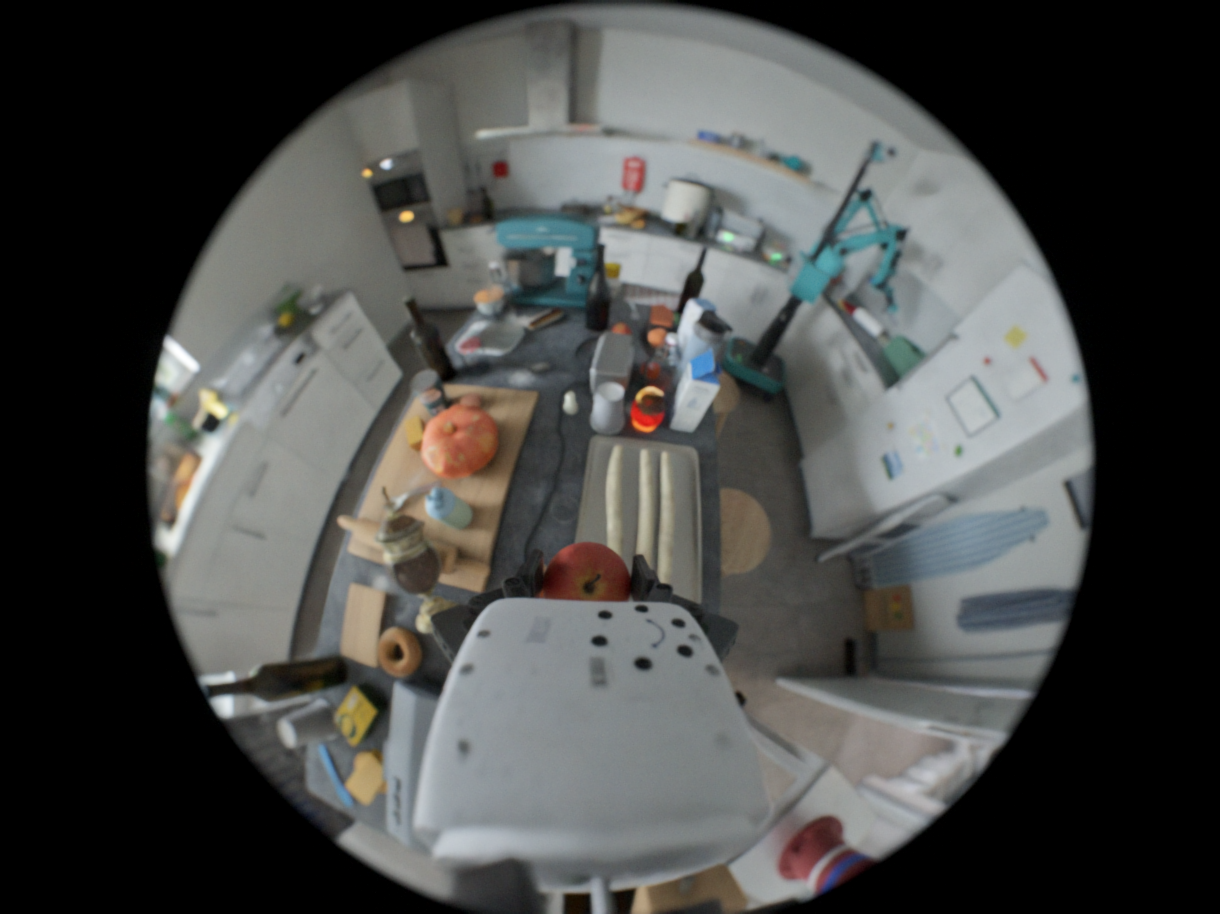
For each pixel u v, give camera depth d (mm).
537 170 1447
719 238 1610
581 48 571
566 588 159
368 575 435
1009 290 309
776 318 1612
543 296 887
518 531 534
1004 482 566
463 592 462
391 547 320
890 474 977
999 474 533
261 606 634
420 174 1032
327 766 198
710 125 1037
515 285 919
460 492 537
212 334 439
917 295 1090
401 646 387
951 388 649
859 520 1151
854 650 1142
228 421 519
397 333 2010
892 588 1209
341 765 216
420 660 383
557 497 579
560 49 516
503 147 1233
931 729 314
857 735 933
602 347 655
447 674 382
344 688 309
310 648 849
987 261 429
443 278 1897
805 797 277
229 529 518
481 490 546
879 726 943
